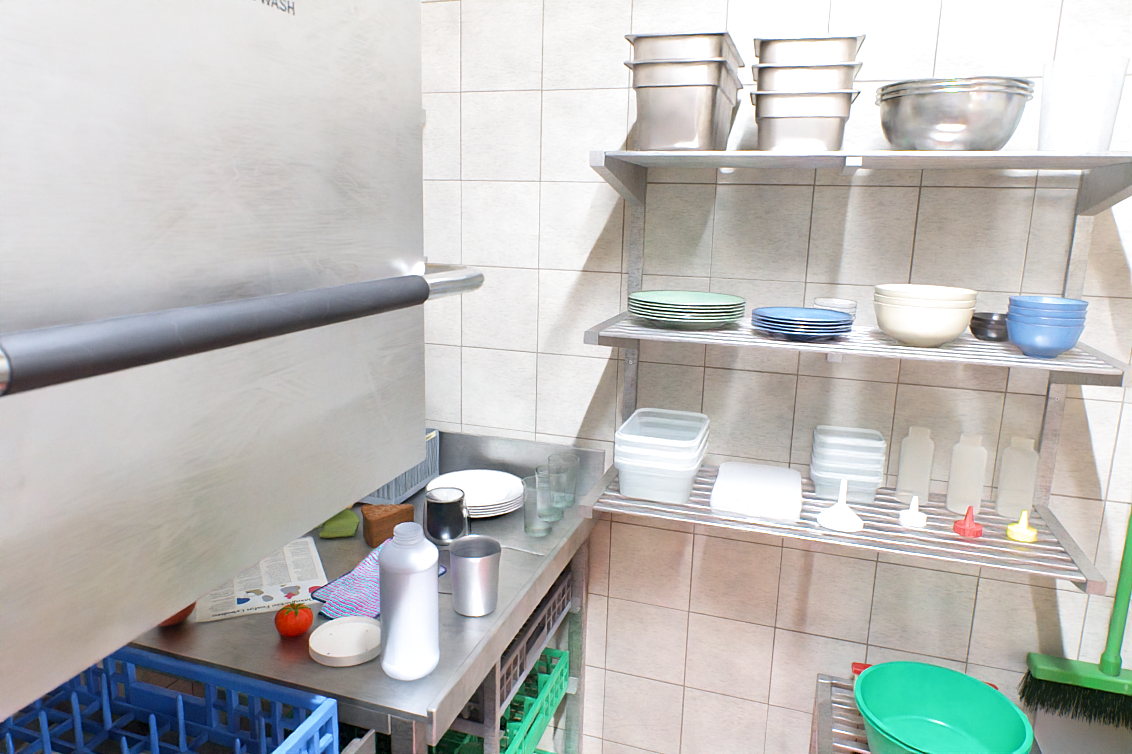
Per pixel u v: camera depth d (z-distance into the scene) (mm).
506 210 1801
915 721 1564
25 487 436
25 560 440
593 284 1767
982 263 1508
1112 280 1444
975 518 1462
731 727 1860
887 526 1423
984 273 1510
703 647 1845
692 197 1661
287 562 1471
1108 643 1489
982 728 1500
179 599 554
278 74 606
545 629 1699
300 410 669
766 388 1685
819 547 1354
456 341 1905
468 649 1200
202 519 569
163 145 507
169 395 529
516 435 1900
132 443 503
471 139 1796
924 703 1572
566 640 1962
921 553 1303
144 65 487
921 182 1516
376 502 1748
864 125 1529
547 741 2037
